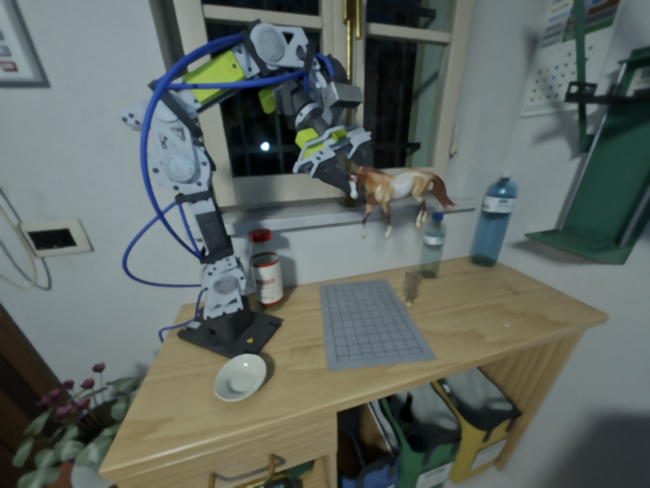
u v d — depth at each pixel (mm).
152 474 326
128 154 472
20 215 460
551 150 619
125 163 476
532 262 704
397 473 691
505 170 748
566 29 547
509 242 767
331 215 613
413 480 714
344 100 344
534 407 720
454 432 634
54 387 608
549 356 661
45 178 449
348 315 568
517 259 748
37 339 562
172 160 339
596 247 482
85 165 459
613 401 556
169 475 337
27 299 522
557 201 621
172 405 376
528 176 683
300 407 369
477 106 652
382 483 664
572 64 546
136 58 419
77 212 485
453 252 839
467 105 683
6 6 341
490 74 616
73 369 617
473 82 654
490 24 583
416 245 778
